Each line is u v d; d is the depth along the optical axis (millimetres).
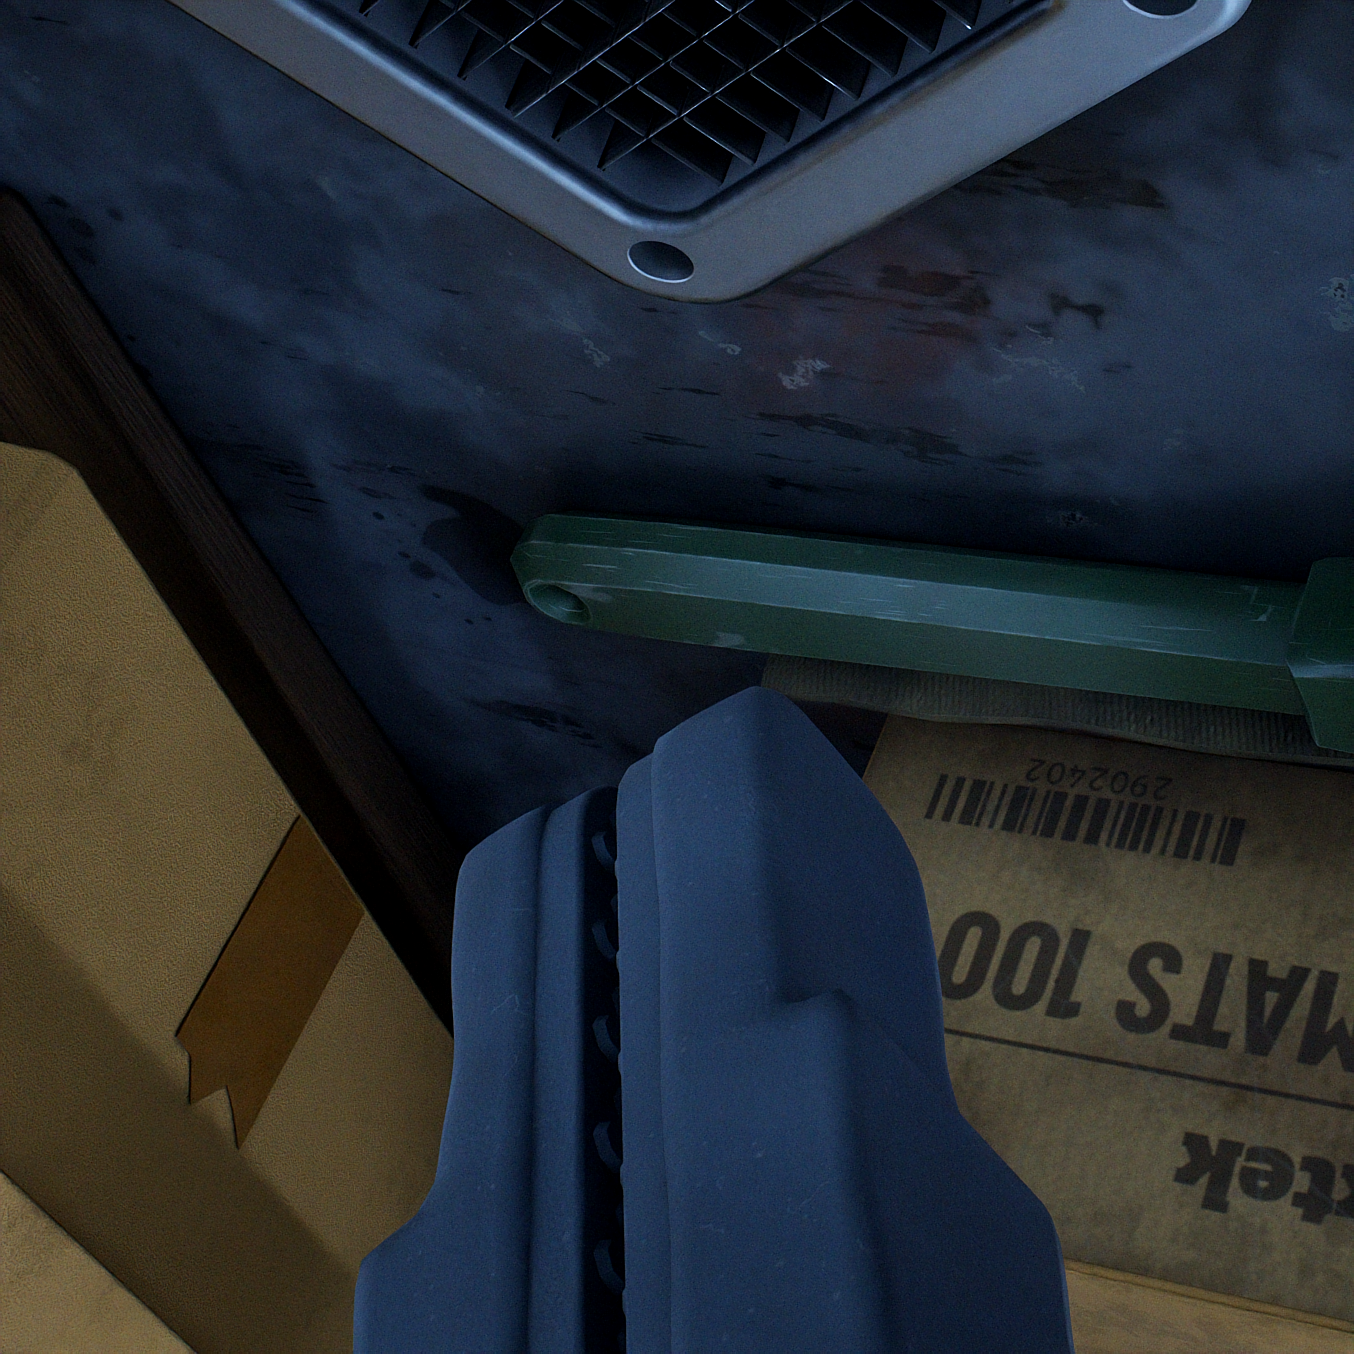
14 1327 415
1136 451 475
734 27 388
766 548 518
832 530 529
